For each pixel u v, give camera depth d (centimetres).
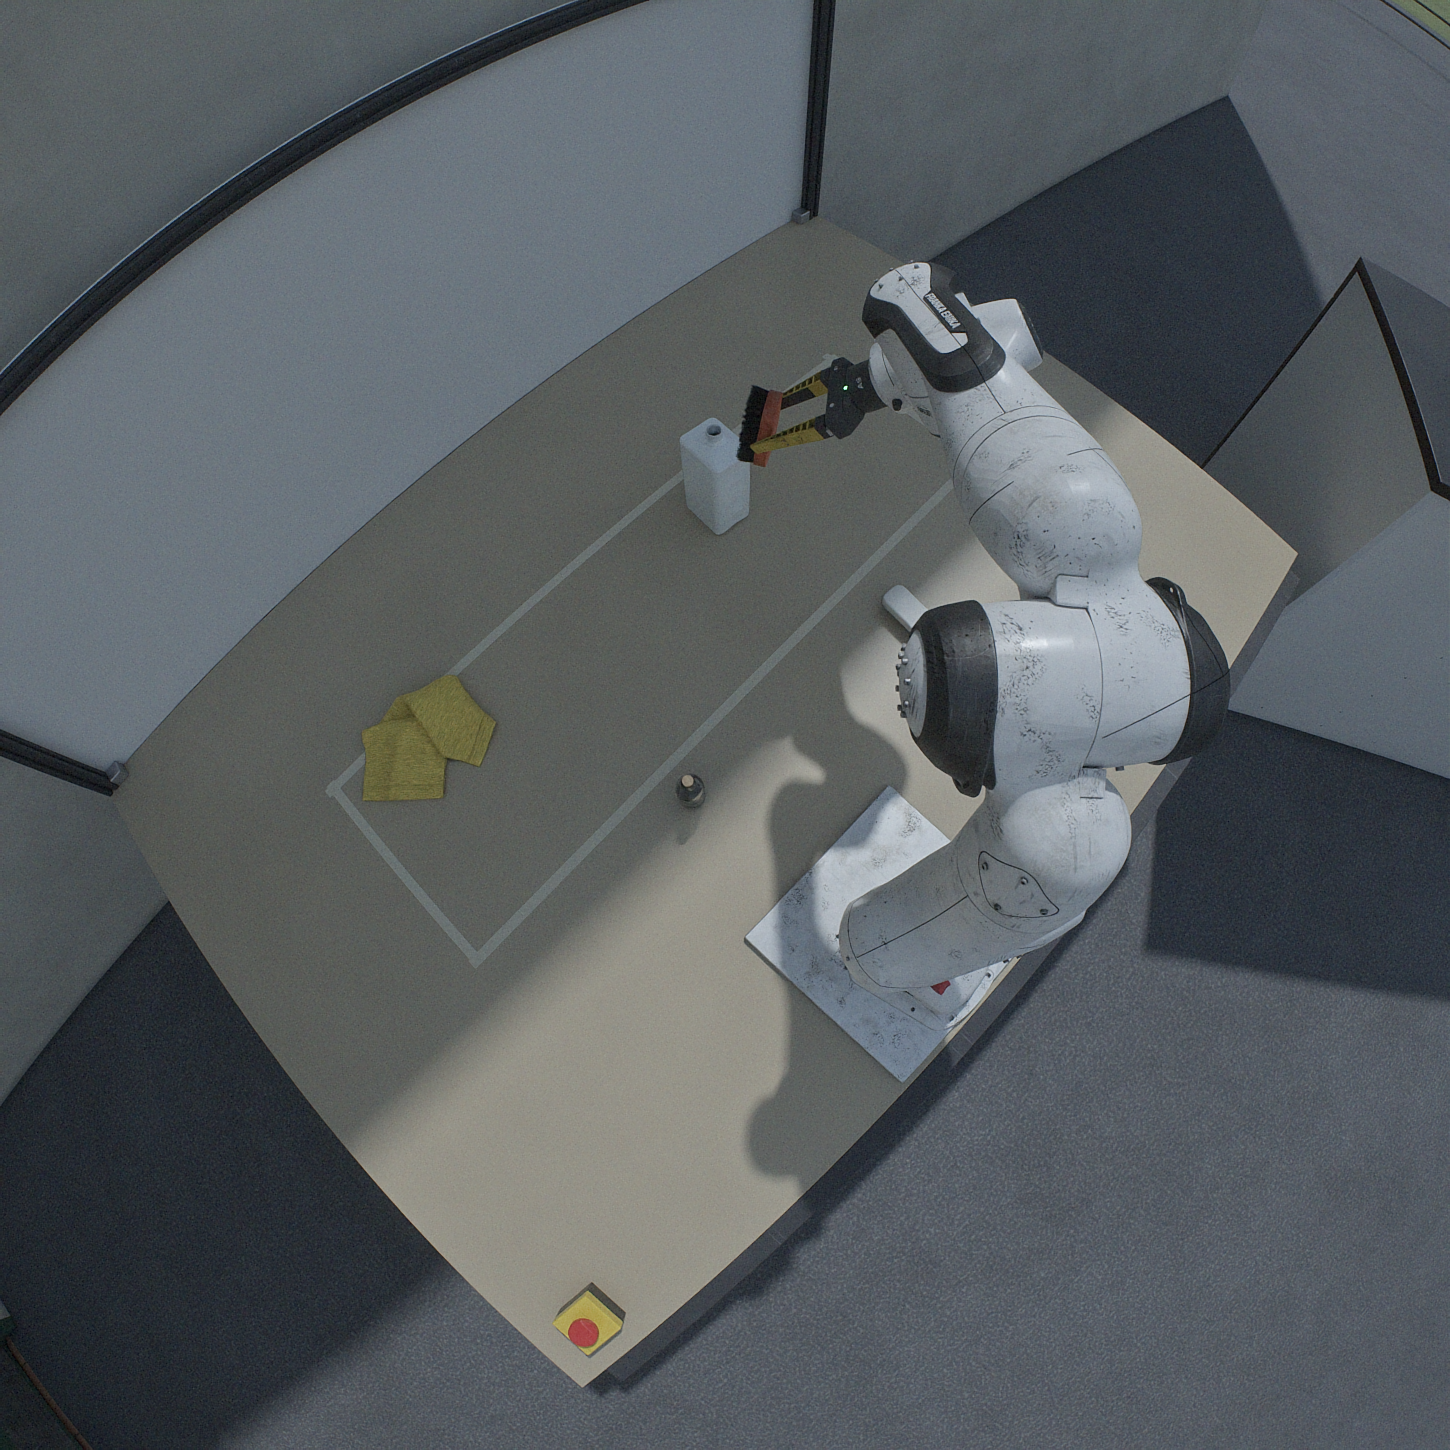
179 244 63.2
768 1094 98.6
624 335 137.6
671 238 128.2
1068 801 44.2
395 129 74.4
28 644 83.7
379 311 96.0
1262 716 184.7
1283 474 138.0
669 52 91.5
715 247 138.8
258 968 104.3
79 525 80.1
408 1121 97.8
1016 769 44.0
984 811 49.4
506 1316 89.3
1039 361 68.5
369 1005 102.8
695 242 133.6
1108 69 204.3
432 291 100.3
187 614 106.8
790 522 123.8
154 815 111.7
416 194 84.9
